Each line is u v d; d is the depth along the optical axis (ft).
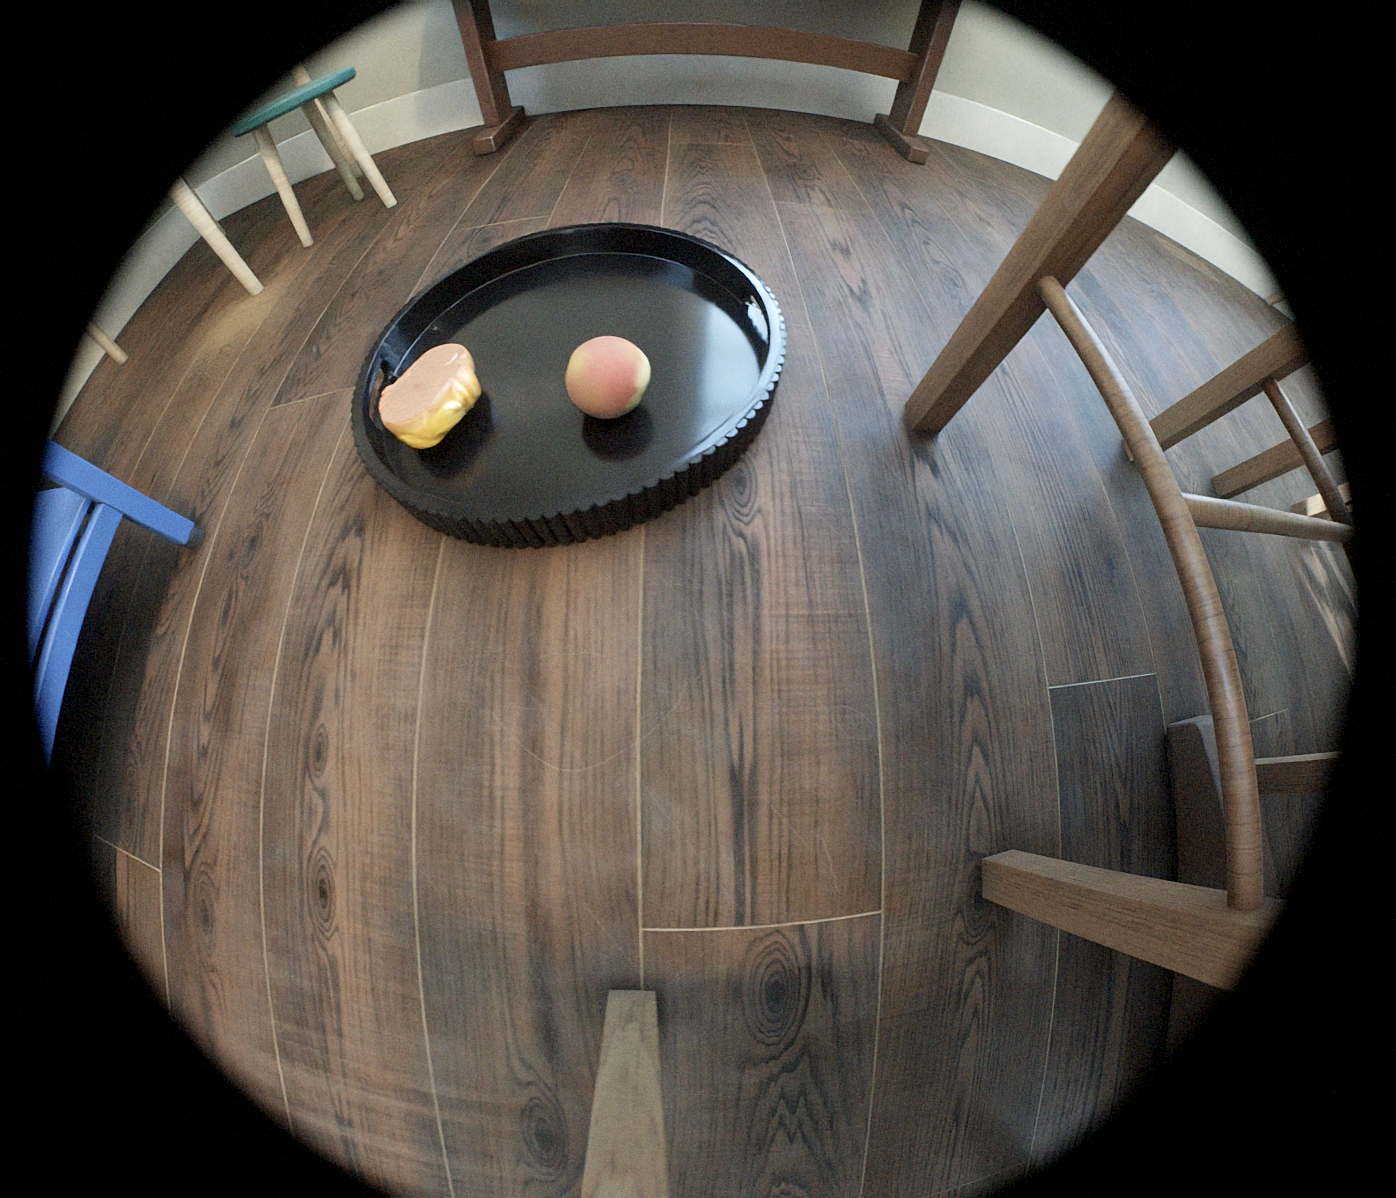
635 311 1.423
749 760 1.008
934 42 1.489
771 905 0.900
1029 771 0.990
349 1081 0.660
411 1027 0.748
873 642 1.100
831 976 0.838
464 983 0.806
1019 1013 0.767
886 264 1.657
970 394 1.109
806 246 1.669
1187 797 0.864
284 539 1.170
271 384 1.419
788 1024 0.798
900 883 0.911
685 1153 0.663
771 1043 0.781
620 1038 0.635
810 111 2.548
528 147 2.178
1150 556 1.215
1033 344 1.543
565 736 1.017
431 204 1.905
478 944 0.844
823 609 1.125
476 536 1.102
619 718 1.034
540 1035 0.773
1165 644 1.107
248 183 2.242
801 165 2.047
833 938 0.871
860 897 0.903
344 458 1.268
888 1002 0.808
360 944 0.812
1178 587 1.179
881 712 1.045
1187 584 0.467
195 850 0.831
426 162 2.218
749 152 2.097
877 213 1.851
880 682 1.068
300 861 0.867
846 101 2.414
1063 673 1.076
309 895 0.839
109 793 0.837
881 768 1.003
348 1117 0.614
